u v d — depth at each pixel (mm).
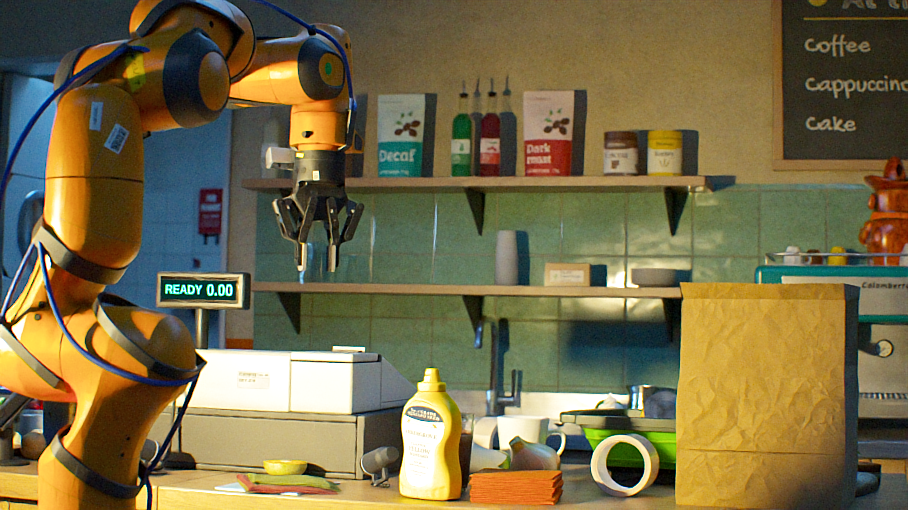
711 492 2067
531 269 4468
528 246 4475
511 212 4496
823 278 3751
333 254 2111
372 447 2386
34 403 2841
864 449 3570
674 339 4331
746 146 4315
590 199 4430
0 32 5080
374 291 4373
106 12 4957
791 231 4253
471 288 4289
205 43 1642
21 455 2527
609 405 2628
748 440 2047
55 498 1533
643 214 4381
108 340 1521
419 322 4557
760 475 2037
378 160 4503
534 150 4331
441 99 4593
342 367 2388
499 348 4481
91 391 1523
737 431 2054
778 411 2034
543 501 2069
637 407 4176
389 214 4607
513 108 4525
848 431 2061
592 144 4448
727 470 2057
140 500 2164
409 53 4632
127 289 9319
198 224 9156
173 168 9278
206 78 1623
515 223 4491
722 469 2061
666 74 4397
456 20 4595
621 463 2384
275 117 4749
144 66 1624
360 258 4625
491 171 4359
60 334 1547
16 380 1575
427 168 4592
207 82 1624
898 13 4185
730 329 2073
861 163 4188
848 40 4224
